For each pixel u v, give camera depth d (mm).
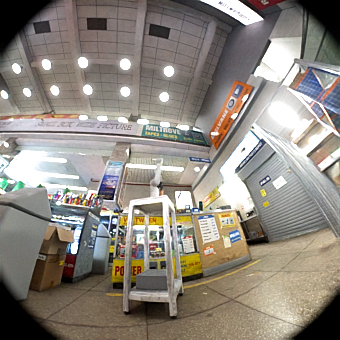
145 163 6376
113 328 284
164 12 3214
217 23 3441
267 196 2348
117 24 3343
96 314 362
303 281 352
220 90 5276
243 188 3724
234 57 3903
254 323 241
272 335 156
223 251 1272
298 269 498
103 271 1223
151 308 495
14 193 455
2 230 280
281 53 2495
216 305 457
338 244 461
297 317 174
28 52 2750
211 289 695
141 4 2676
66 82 4903
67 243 853
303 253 701
